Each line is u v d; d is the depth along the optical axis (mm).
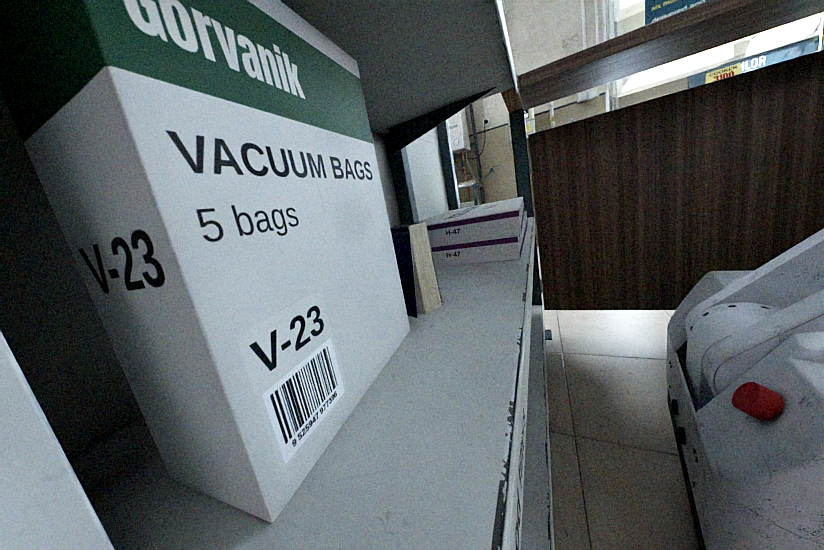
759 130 767
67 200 127
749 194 807
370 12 264
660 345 976
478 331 271
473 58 396
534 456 511
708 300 519
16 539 75
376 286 244
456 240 540
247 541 125
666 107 837
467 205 2875
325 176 192
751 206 811
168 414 145
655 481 572
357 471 149
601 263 1019
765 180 786
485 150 2798
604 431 703
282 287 149
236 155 131
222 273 120
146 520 146
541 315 1034
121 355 149
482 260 527
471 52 378
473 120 2741
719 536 353
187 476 157
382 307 250
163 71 106
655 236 929
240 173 132
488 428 158
